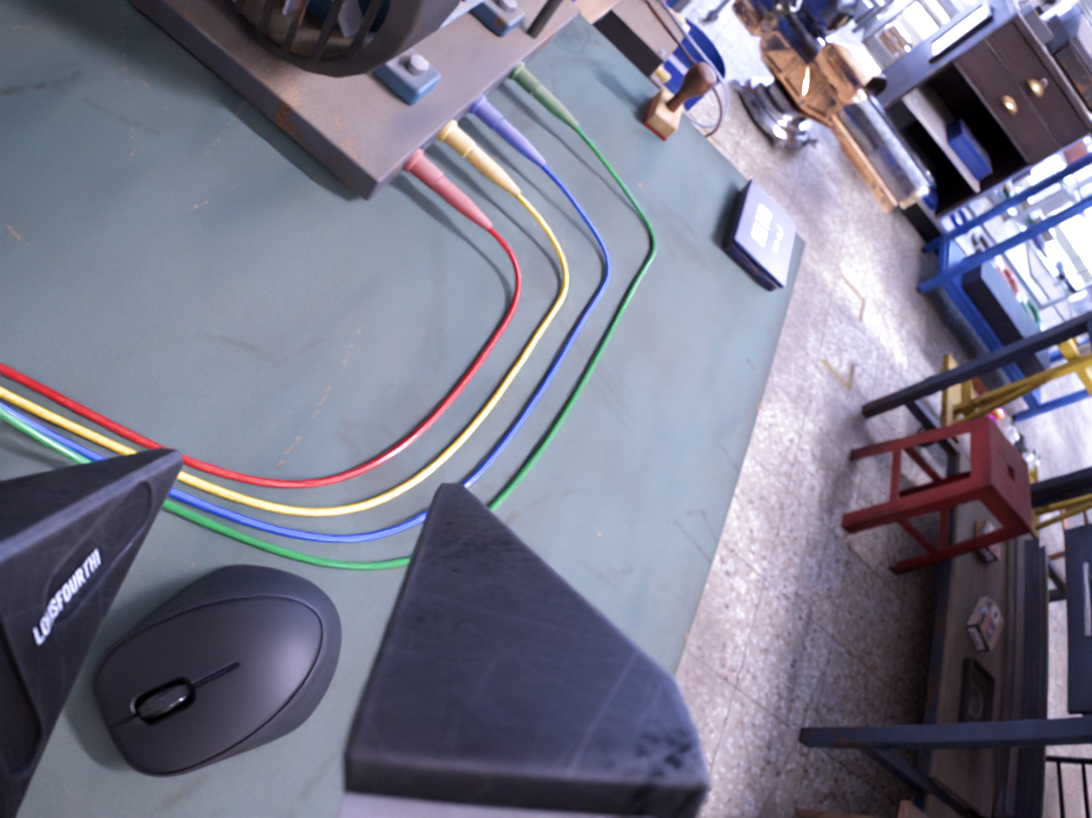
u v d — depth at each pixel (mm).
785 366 2054
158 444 269
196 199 318
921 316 2800
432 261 385
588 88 533
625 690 53
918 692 1886
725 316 523
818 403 2088
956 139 2782
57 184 281
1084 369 1941
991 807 1594
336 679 279
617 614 370
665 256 507
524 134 468
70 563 73
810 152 2749
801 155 2685
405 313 363
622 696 53
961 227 2912
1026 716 1803
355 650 288
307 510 295
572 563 366
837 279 2460
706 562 421
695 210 553
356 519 309
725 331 516
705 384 480
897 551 2063
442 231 397
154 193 306
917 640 1968
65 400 253
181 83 334
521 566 76
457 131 402
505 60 446
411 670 52
